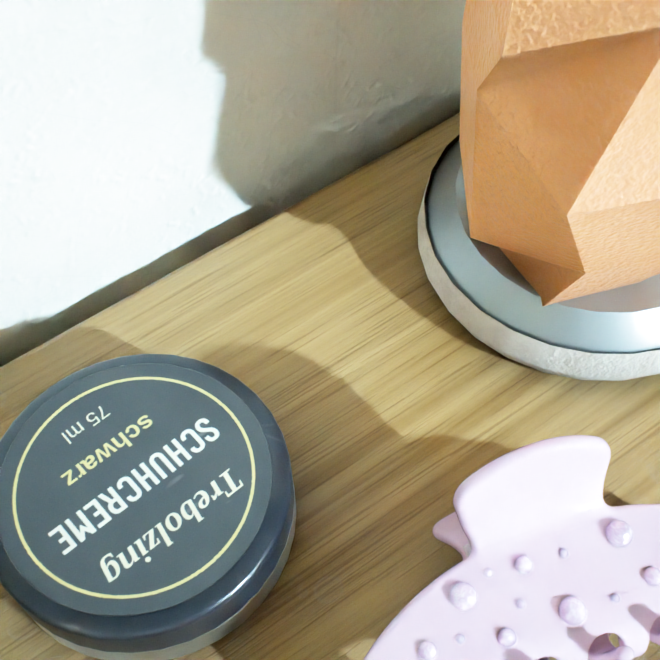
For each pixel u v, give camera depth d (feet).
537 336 0.886
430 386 0.925
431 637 0.703
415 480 0.875
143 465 0.799
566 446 0.703
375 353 0.946
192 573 0.750
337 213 1.039
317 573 0.832
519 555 0.728
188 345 0.956
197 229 1.054
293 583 0.828
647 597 0.719
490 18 0.679
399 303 0.976
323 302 0.979
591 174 0.676
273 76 0.959
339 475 0.879
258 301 0.982
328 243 1.018
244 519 0.772
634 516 0.743
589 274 0.833
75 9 0.773
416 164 1.072
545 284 0.872
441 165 0.995
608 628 0.712
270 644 0.802
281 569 0.819
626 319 0.870
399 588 0.823
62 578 0.751
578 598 0.717
